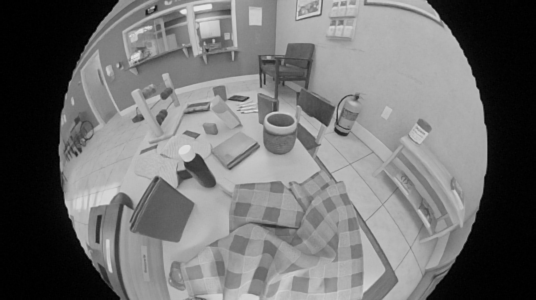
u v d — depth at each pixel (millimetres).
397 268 308
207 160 288
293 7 1283
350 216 191
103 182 576
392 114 766
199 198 215
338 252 148
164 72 1806
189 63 1947
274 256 123
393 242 441
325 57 1262
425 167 408
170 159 277
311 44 1278
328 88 1423
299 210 173
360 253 140
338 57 1088
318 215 162
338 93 1297
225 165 266
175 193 154
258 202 193
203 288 100
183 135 354
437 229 332
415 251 331
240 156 287
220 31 3503
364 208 642
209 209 201
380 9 389
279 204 189
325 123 574
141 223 86
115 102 1471
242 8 1507
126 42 843
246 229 155
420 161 430
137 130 1252
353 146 1083
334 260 139
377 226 542
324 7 859
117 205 82
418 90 484
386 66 659
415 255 310
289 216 170
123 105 1660
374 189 737
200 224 179
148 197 105
